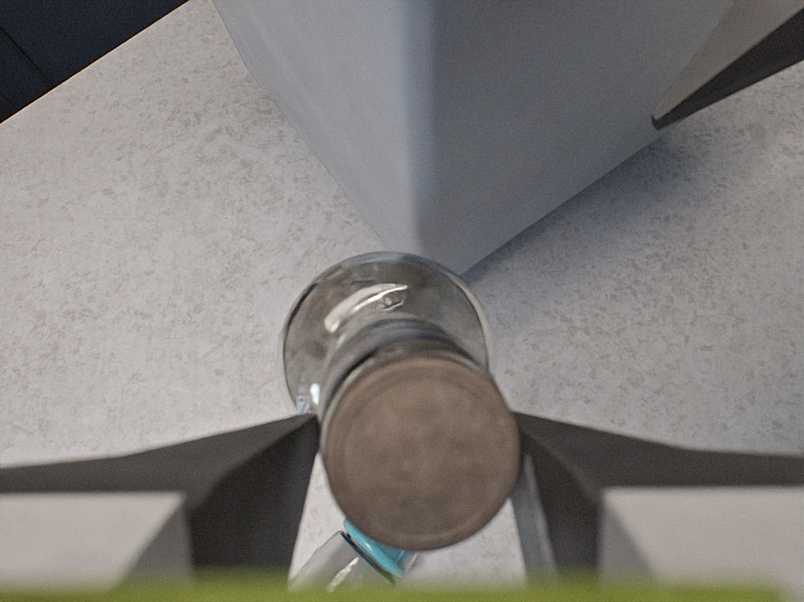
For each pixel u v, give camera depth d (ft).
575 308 1.299
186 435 1.246
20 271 1.415
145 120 1.562
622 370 1.243
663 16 0.763
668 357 1.247
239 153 1.505
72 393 1.295
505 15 0.531
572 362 1.255
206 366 1.300
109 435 1.256
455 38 0.512
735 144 1.429
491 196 0.918
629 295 1.303
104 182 1.496
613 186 1.406
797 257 1.313
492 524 1.147
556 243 1.360
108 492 0.174
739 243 1.334
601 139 1.039
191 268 1.391
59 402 1.289
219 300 1.357
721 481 0.171
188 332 1.332
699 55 0.436
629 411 1.211
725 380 1.223
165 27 1.681
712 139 1.438
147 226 1.441
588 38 0.677
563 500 0.193
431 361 0.261
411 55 0.508
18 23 2.522
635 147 1.232
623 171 1.420
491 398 0.264
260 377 1.283
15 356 1.335
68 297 1.382
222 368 1.296
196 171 1.492
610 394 1.226
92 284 1.391
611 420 1.206
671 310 1.285
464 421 0.262
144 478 0.182
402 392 0.259
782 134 1.432
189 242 1.418
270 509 0.242
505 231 1.139
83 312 1.366
